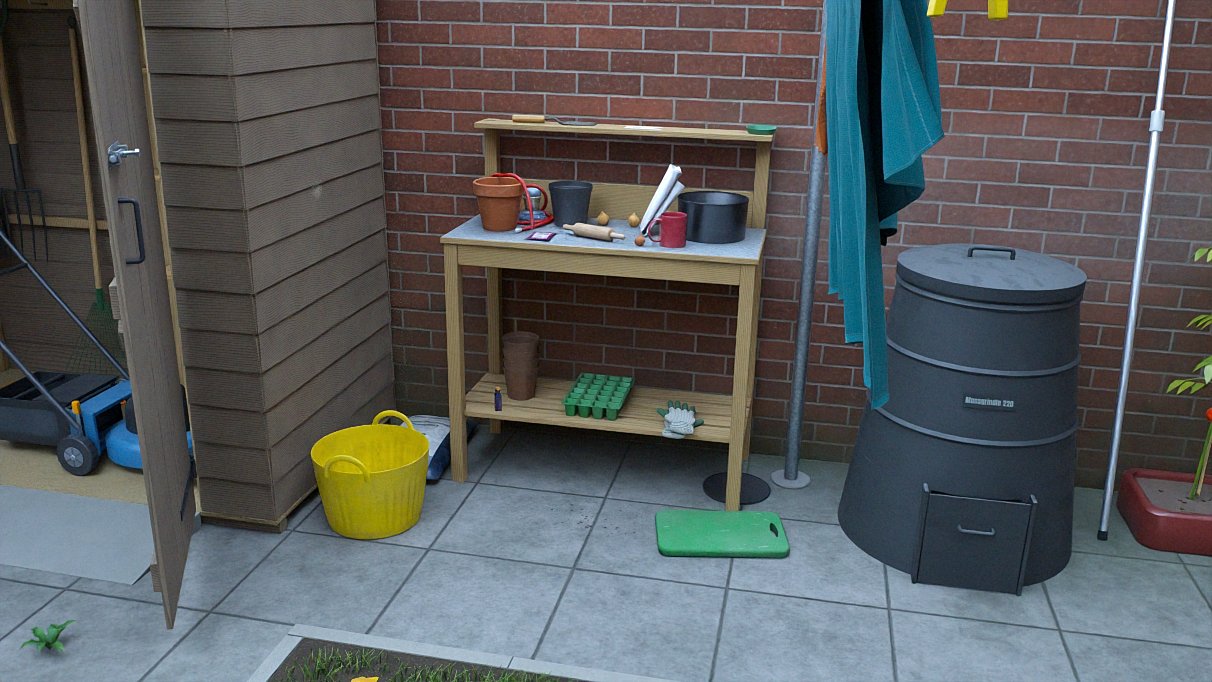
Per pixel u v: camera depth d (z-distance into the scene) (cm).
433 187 362.7
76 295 401.5
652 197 341.1
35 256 389.2
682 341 361.7
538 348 342.9
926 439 285.0
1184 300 321.9
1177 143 307.9
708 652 255.9
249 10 266.5
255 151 275.5
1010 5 305.6
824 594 282.1
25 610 265.9
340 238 330.7
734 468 320.4
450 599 276.1
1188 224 314.6
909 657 255.3
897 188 92.6
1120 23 300.8
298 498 316.9
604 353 369.4
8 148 386.8
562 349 372.3
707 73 330.5
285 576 285.0
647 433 325.2
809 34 320.2
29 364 417.9
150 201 263.2
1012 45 309.0
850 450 361.6
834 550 305.1
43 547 293.3
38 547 293.3
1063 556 295.4
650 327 362.5
